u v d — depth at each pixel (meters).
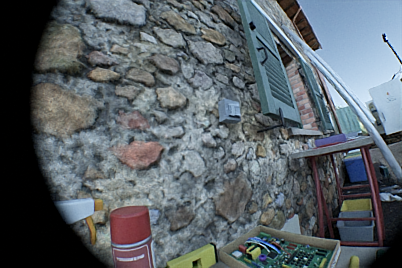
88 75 0.263
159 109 0.377
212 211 0.366
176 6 0.563
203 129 0.458
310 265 0.192
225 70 0.663
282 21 3.091
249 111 0.697
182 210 0.308
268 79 0.654
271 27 1.653
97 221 0.179
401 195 0.901
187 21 0.612
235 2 1.195
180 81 0.467
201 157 0.412
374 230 0.655
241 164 0.532
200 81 0.519
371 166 0.629
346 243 0.487
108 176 0.228
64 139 0.190
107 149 0.247
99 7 0.296
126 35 0.366
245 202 0.441
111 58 0.312
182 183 0.342
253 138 0.620
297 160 0.860
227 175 0.455
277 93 0.711
